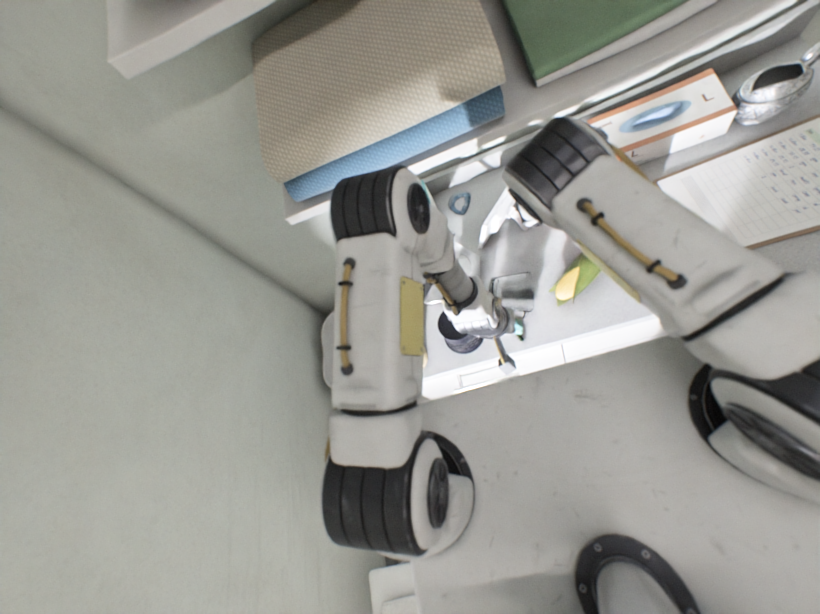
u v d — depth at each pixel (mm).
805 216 916
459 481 478
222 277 1312
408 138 703
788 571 411
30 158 905
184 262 1184
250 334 1349
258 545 1118
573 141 420
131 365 940
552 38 690
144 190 1115
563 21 693
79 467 795
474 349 1049
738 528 425
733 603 413
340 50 711
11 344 765
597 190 408
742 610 411
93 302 908
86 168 1003
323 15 764
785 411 322
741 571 417
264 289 1501
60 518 757
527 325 1028
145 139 989
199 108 943
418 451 408
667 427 465
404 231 426
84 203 966
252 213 1250
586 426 491
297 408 1461
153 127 966
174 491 943
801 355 326
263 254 1428
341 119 661
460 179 1226
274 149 697
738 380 350
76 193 958
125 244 1026
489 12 812
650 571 417
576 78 693
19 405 749
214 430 1095
